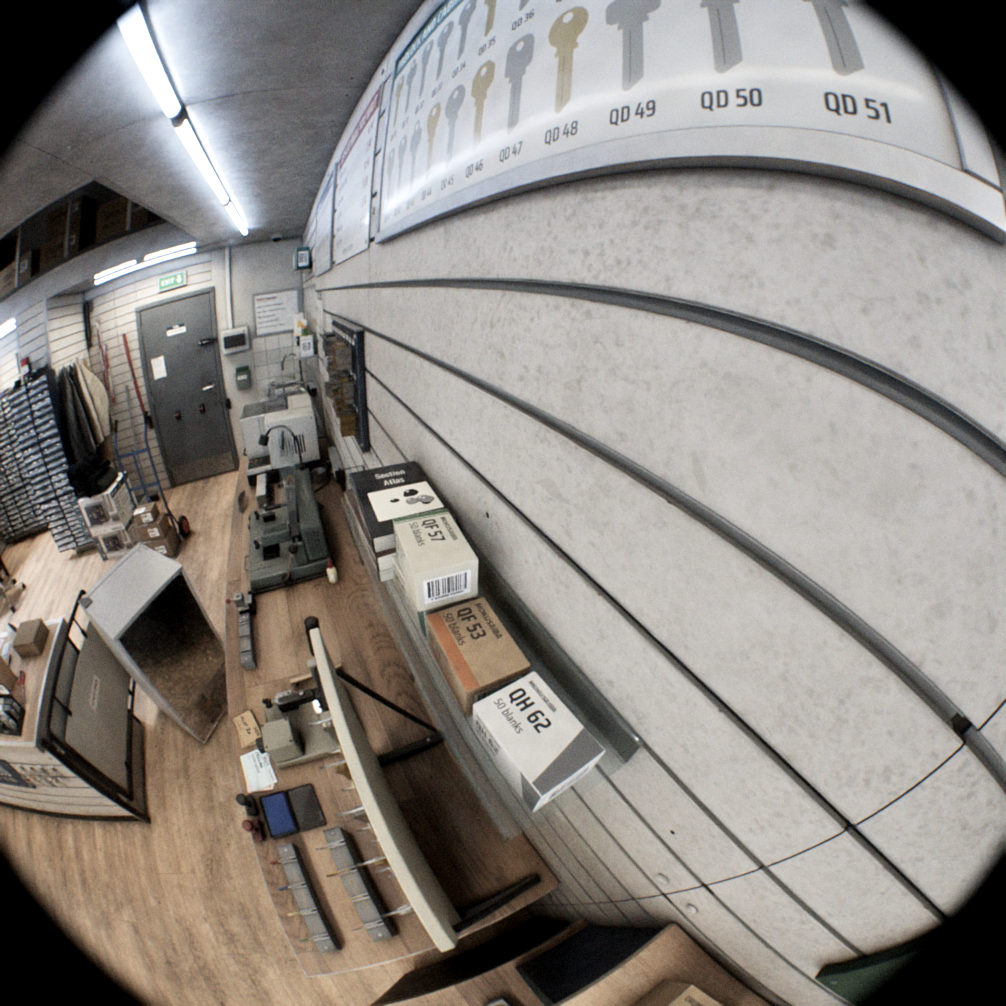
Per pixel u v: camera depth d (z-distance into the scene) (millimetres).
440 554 365
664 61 95
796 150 73
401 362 587
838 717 120
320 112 637
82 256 1139
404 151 400
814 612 135
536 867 553
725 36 58
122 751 868
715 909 182
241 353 3129
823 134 58
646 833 271
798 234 100
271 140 731
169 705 1079
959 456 64
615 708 290
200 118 406
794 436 134
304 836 537
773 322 128
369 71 471
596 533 271
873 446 101
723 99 87
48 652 637
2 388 1177
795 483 138
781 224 105
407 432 628
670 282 168
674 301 180
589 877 404
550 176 197
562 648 346
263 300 2993
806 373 121
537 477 322
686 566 205
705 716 203
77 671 777
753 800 165
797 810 133
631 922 319
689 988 113
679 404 187
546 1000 175
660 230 161
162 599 1108
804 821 127
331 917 388
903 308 72
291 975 447
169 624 1141
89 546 2164
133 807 731
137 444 2783
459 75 240
